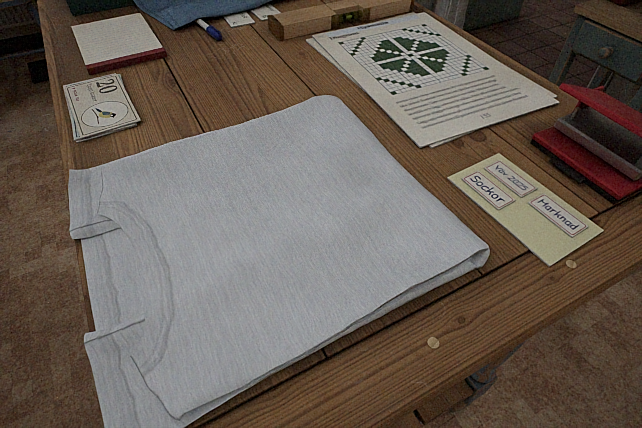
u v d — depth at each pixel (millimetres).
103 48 581
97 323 306
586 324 1155
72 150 444
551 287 335
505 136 469
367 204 373
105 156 438
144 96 516
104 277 333
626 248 362
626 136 422
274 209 377
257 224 365
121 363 284
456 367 290
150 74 552
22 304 1179
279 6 708
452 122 479
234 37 628
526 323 313
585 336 1130
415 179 412
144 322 300
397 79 542
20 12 2018
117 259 345
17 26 2122
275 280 325
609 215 389
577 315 1173
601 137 421
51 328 1130
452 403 807
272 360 277
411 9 697
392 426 778
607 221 383
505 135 470
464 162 438
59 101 507
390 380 283
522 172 424
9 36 2133
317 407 271
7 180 1521
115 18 648
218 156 421
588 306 1193
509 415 992
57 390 1020
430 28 646
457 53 592
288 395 276
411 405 275
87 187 399
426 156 444
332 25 644
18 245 1320
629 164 394
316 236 348
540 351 1100
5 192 1479
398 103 504
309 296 316
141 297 321
